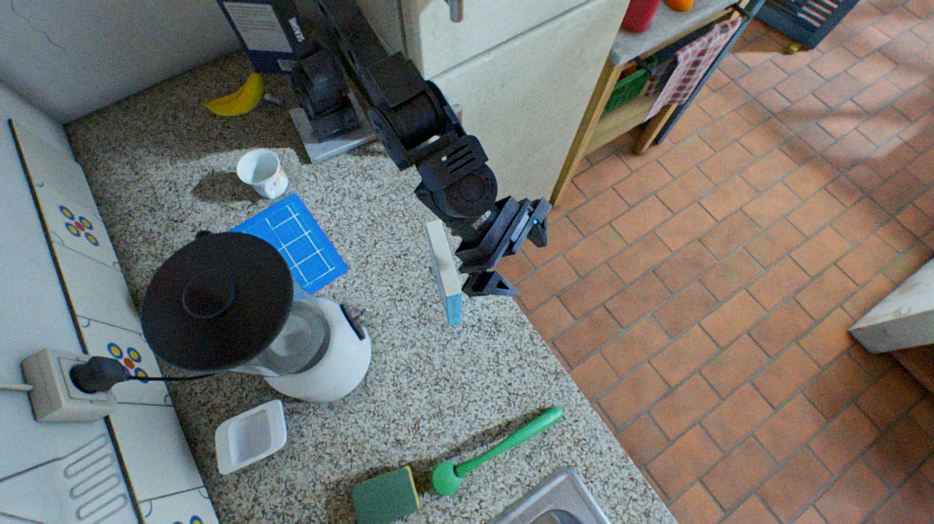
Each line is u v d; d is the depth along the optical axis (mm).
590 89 1140
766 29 2314
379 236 835
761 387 1607
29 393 486
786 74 2197
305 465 682
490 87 876
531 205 513
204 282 396
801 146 2023
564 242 1832
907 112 2101
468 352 750
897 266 1794
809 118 2087
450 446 693
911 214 1887
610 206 1898
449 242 831
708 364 1638
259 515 656
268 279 412
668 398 1590
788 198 1917
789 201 1911
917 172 1969
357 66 431
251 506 660
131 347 697
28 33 782
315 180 883
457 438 698
